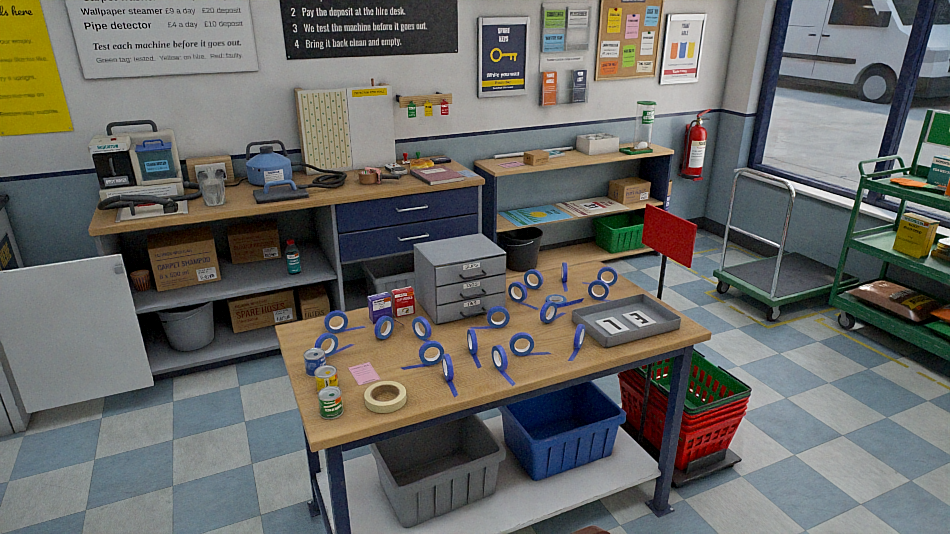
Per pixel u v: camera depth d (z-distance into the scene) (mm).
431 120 3747
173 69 3069
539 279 2257
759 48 4300
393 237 3276
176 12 2986
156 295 3030
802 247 4229
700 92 4543
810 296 3656
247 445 2646
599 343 1933
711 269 4328
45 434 2712
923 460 2559
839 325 3598
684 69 4390
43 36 2813
